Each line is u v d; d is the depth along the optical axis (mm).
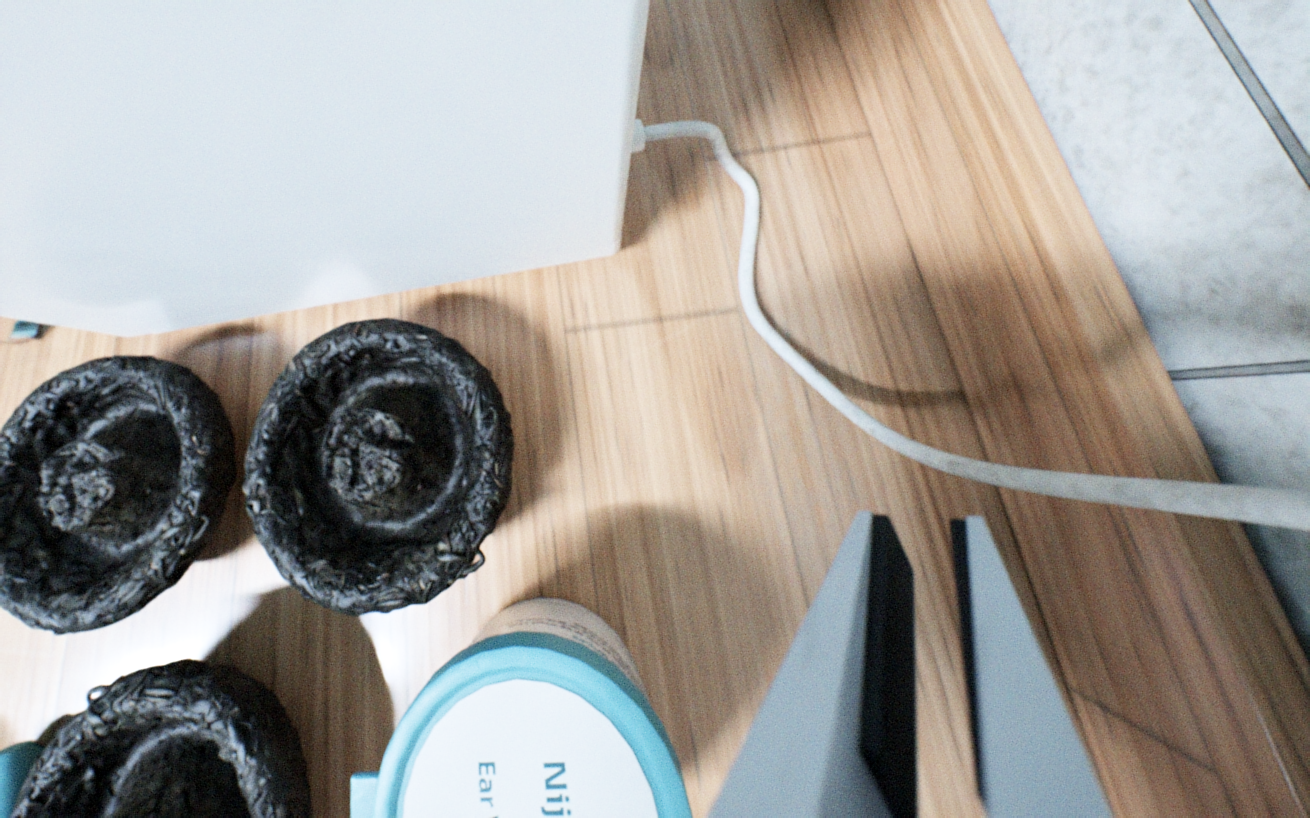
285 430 185
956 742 161
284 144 104
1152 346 134
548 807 125
